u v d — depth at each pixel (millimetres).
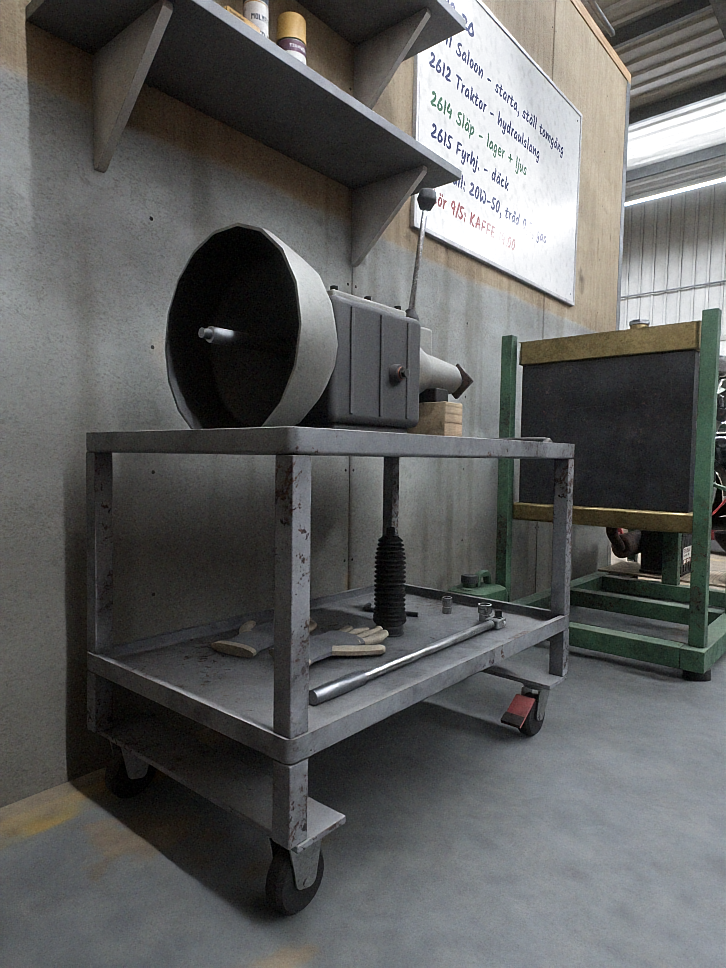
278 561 768
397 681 1028
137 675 987
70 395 1140
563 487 1380
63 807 1086
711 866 957
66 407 1136
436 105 1939
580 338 1974
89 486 1076
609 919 843
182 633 1234
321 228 1604
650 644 1800
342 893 881
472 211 2125
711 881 924
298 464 754
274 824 787
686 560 2815
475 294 2188
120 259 1201
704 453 1732
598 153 2959
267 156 1461
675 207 10115
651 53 6941
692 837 1028
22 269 1072
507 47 2248
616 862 960
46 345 1105
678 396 1806
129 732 1091
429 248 1967
